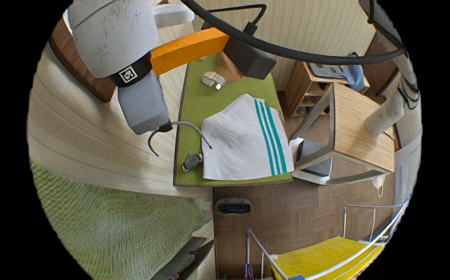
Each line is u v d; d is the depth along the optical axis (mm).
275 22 728
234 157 448
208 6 638
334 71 845
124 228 67
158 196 121
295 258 466
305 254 471
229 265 864
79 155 134
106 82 176
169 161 444
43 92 59
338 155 415
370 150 360
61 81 94
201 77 551
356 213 843
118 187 209
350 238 742
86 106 152
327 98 566
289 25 733
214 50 137
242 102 491
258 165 430
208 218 292
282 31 786
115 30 59
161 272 99
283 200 1053
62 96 101
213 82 576
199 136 493
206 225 786
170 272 104
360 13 425
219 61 604
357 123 411
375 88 1184
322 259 363
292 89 1199
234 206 867
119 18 55
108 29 55
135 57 85
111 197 62
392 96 227
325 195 1002
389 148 336
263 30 796
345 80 808
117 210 61
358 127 405
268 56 117
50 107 79
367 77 1051
